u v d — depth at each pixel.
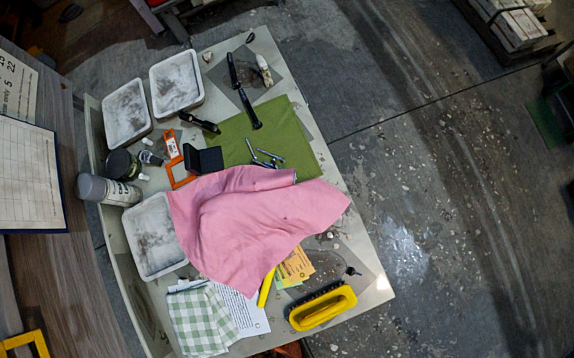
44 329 0.285
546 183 1.488
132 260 0.611
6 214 0.261
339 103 1.621
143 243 0.639
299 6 1.785
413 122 1.587
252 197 0.561
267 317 0.605
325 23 1.745
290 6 1.787
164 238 0.642
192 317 0.591
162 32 1.795
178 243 0.639
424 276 1.419
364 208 1.499
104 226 0.556
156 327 0.575
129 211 0.616
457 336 1.341
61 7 1.993
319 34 1.726
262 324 0.601
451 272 1.416
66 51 1.842
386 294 0.607
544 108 1.582
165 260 0.632
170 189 0.670
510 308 1.352
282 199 0.576
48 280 0.335
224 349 0.588
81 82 1.753
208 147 0.686
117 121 0.711
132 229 0.625
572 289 1.340
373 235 1.472
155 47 1.768
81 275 0.418
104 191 0.513
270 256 0.607
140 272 0.587
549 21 1.614
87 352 0.343
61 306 0.339
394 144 1.564
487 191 1.494
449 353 1.323
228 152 0.682
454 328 1.351
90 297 0.416
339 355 1.352
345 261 0.625
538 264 1.392
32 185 0.323
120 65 1.756
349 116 1.603
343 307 0.530
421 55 1.679
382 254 1.451
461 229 1.459
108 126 0.669
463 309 1.370
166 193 0.619
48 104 0.461
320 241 0.636
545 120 1.565
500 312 1.351
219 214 0.560
